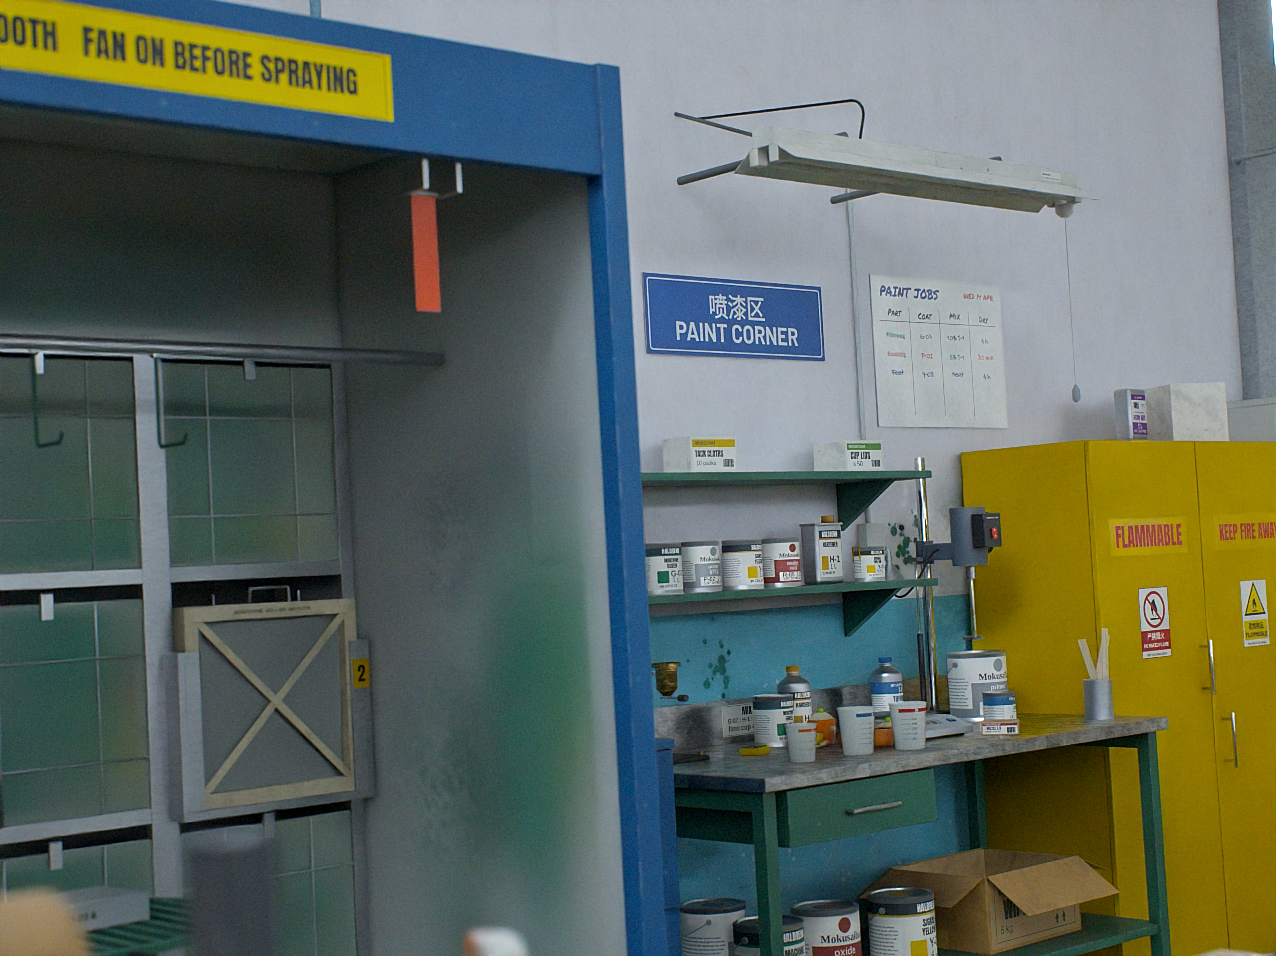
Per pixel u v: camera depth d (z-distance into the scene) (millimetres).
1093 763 5748
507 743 3801
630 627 3508
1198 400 6394
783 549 5341
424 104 3294
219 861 1033
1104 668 5561
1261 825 6202
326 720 4098
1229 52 7278
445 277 3941
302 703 4070
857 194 5756
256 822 4372
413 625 4035
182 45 3000
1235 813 6112
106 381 3863
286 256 4151
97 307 3859
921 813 4819
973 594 5750
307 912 4077
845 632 5738
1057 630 5839
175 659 3859
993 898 5196
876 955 4993
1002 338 6324
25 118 3613
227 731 3933
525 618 3755
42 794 3718
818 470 5593
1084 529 5763
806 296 5731
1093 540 5740
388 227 4090
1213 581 6123
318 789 4051
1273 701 6299
